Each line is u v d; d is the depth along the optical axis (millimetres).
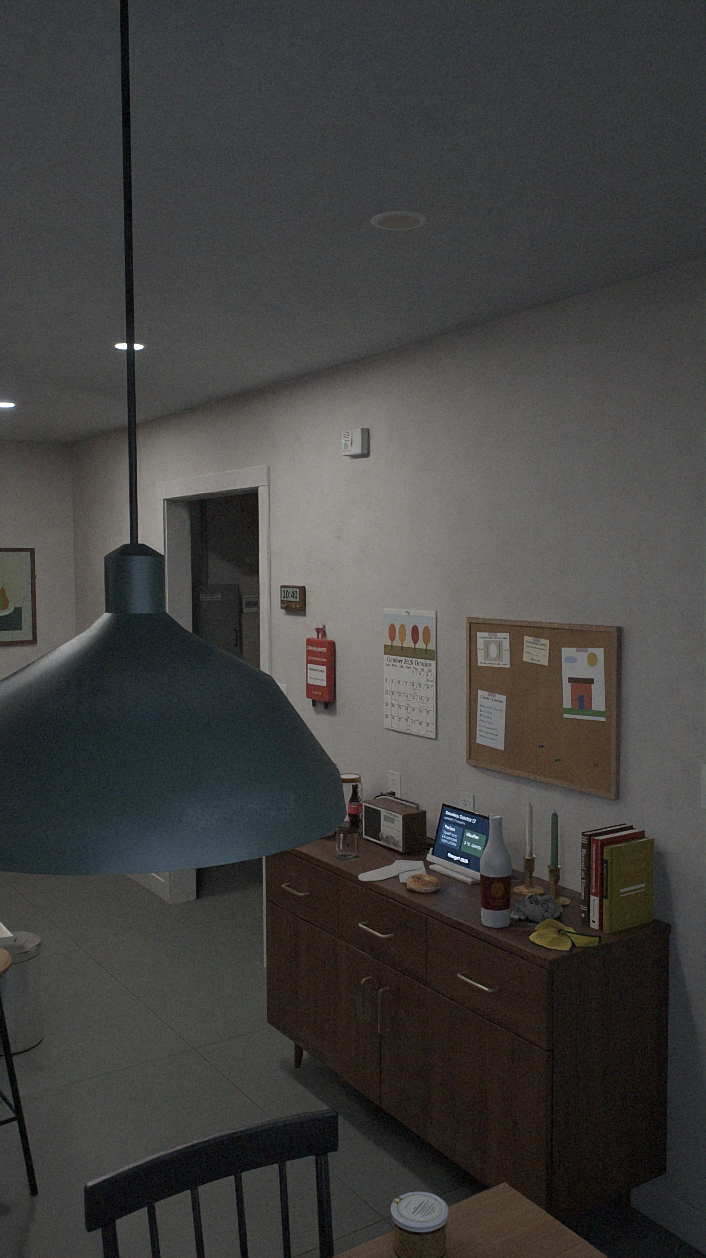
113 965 4634
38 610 6425
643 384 2750
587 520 2934
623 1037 2663
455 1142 2827
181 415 5136
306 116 1745
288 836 752
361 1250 1556
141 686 758
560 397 3002
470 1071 2762
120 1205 1558
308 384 4140
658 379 2709
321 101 1688
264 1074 3640
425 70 1584
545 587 3082
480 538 3316
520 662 3165
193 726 748
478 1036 2729
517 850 3229
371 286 2825
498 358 3213
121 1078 3618
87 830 695
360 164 1957
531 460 3110
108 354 3724
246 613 6175
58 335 3408
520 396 3139
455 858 3184
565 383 2983
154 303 2996
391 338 3485
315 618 4166
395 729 3729
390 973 3052
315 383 4097
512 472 3181
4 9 1402
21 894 5640
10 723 755
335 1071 3329
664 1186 2797
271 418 4396
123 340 3491
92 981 4458
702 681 2631
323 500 4082
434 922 2867
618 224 2316
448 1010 2830
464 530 3380
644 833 2773
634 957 2671
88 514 6285
